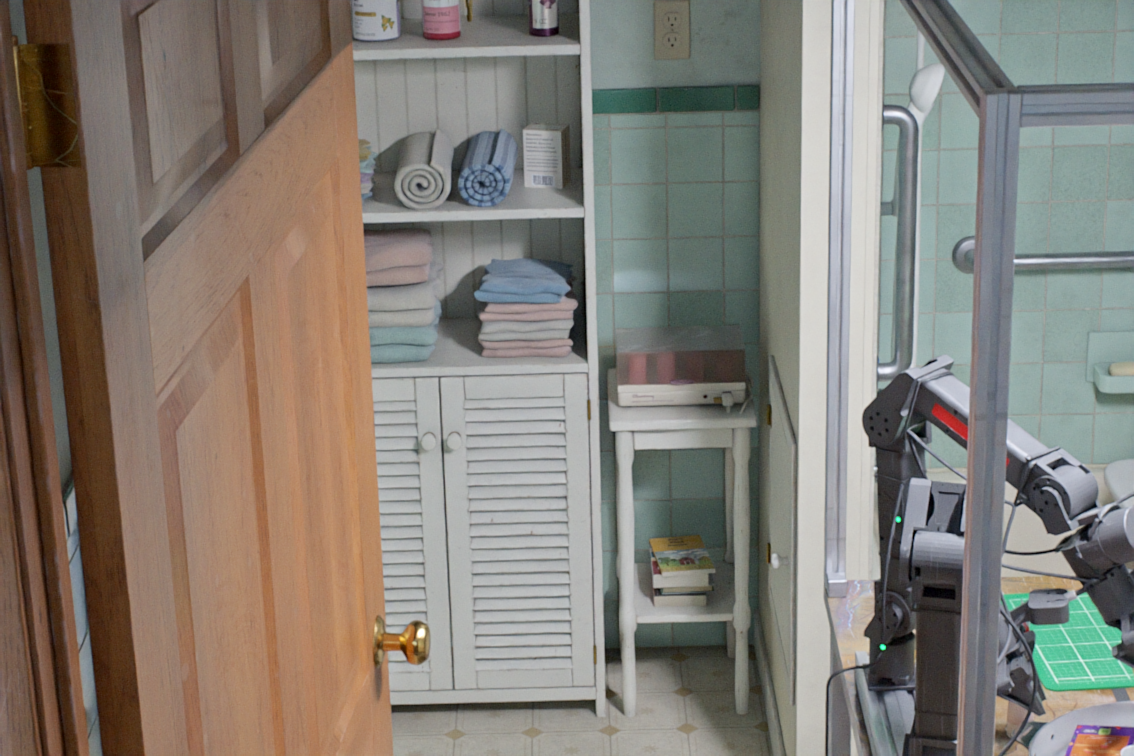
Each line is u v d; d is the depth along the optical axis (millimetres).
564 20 4319
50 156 1639
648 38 4418
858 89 3639
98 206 1668
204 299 1965
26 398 1615
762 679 4629
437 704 4635
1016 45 4418
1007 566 2803
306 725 2387
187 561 1923
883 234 4544
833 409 3334
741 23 4409
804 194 3696
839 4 3136
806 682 3991
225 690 2054
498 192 4222
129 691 1782
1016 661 2792
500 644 4513
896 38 4412
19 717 1638
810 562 3914
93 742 2722
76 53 1615
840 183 3227
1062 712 3056
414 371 4321
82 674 2670
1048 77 4439
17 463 1589
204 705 1982
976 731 2122
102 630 1766
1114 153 4491
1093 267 4500
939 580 2513
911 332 3843
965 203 4525
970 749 2121
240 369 2096
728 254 4557
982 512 2042
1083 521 2754
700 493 4729
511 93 4435
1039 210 4529
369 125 4455
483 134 4417
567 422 4356
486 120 4453
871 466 3855
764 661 4591
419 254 4286
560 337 4334
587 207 4215
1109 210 4529
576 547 4444
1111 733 2858
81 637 2671
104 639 1768
